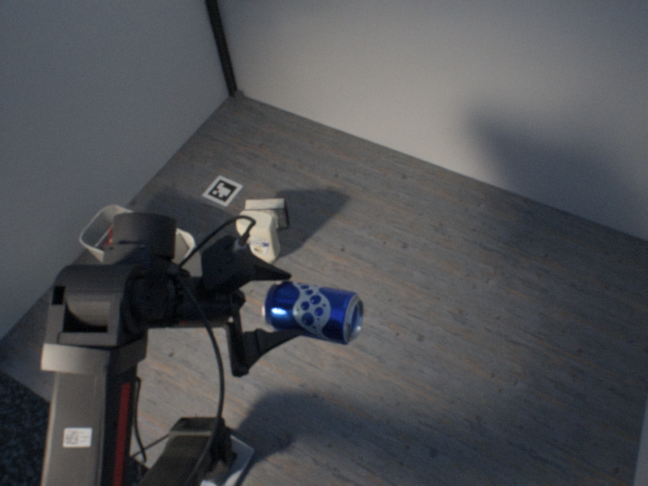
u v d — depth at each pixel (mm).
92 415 358
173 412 809
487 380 828
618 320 883
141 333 415
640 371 831
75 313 373
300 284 575
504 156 983
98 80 855
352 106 1083
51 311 370
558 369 836
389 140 1111
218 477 705
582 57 750
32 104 759
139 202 1058
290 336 530
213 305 486
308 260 967
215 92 1186
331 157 1120
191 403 816
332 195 1058
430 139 1046
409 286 931
